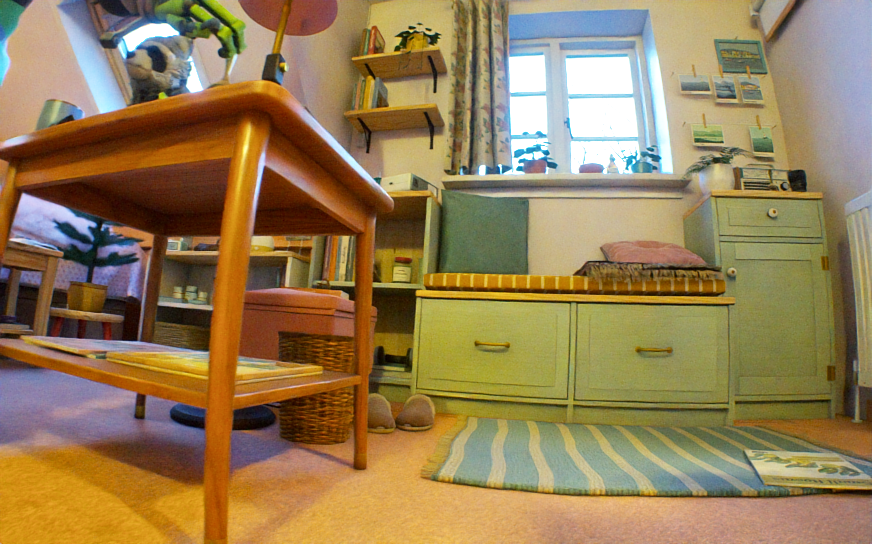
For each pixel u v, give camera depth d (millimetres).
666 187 1757
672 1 1917
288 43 1621
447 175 2051
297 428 892
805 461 683
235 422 929
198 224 916
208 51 1704
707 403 1178
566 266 1828
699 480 657
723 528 477
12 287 1390
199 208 891
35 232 1550
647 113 2065
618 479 691
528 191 1917
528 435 1076
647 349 1217
